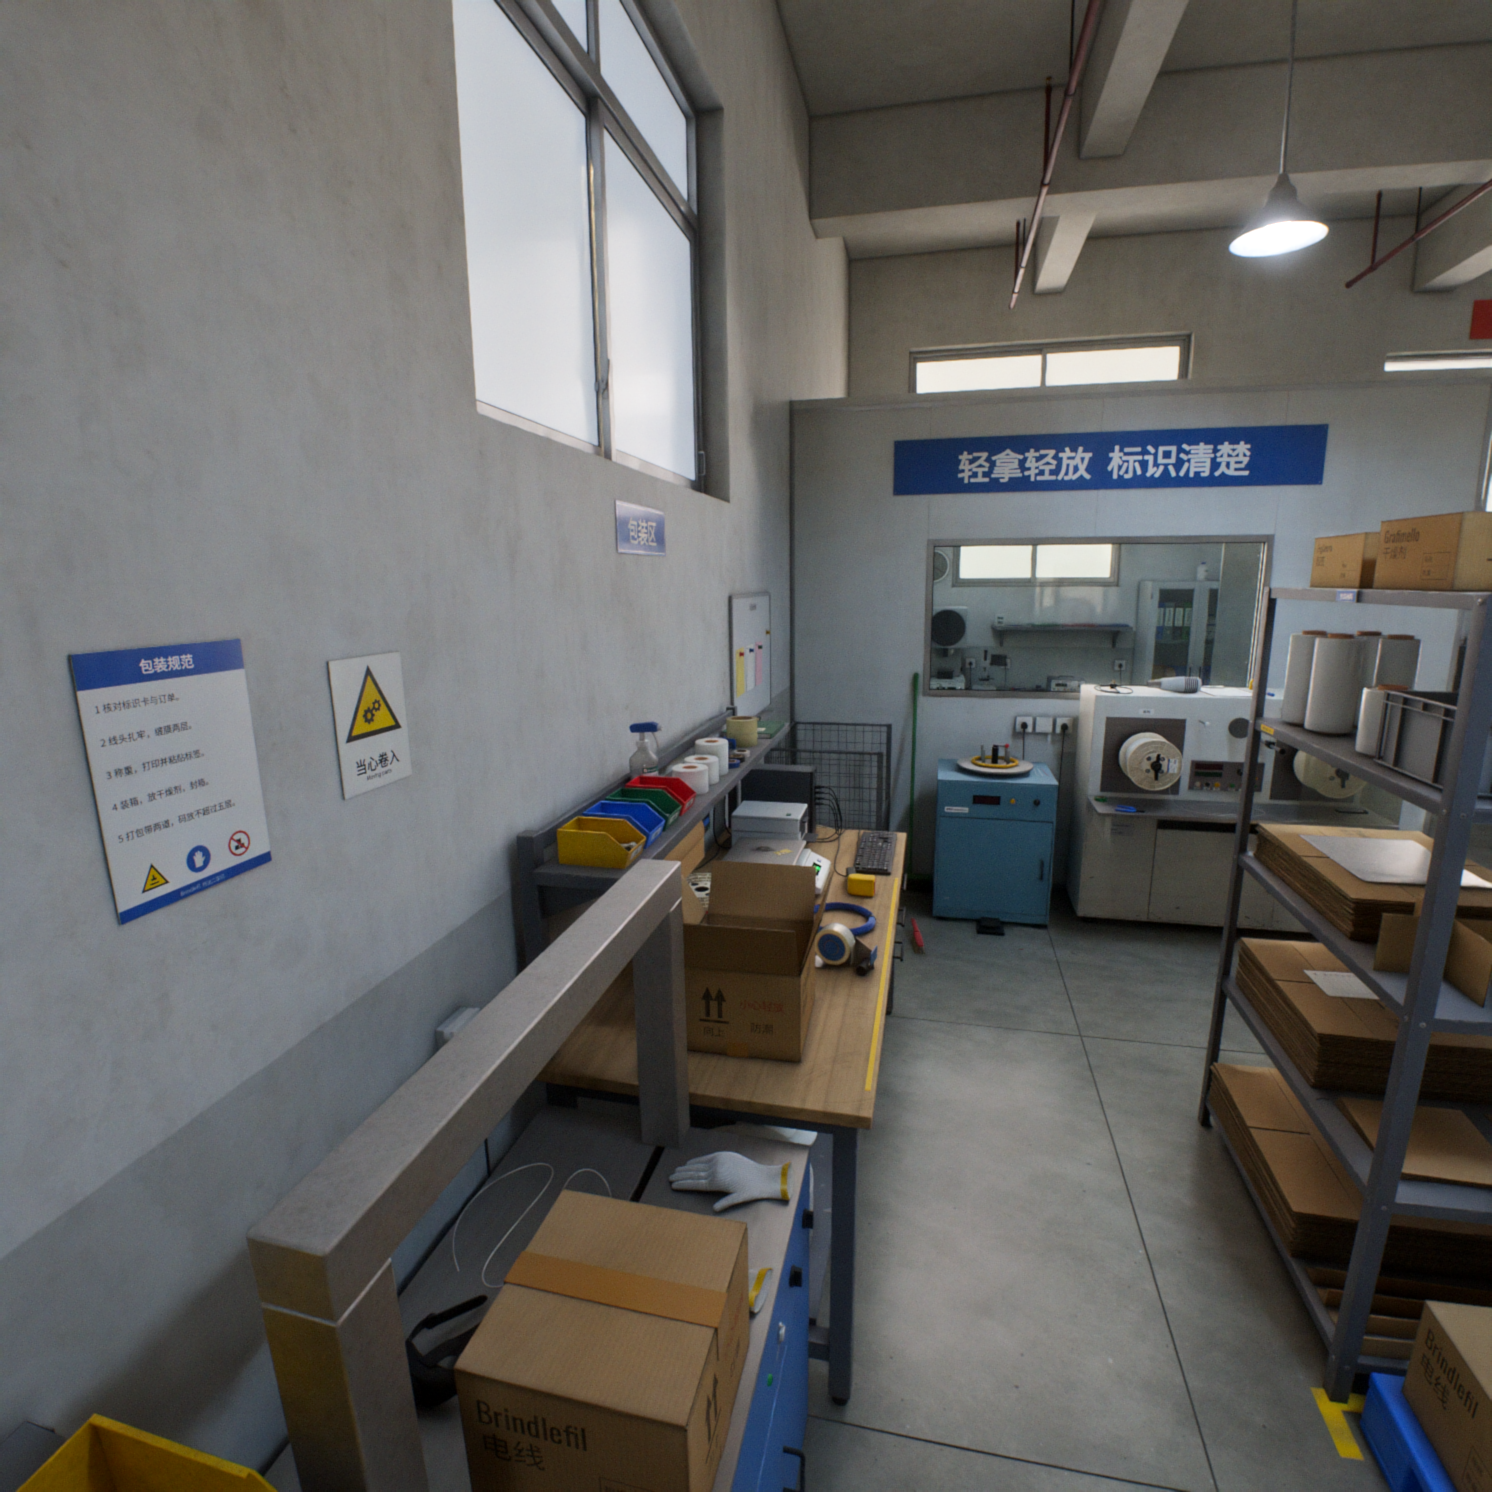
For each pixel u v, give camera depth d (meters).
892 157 4.719
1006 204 4.690
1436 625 3.939
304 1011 1.096
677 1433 0.800
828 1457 1.614
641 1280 0.970
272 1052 1.041
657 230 2.684
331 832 1.138
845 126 4.742
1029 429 4.203
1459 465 3.776
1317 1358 1.787
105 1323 0.817
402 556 1.270
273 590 1.020
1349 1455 1.572
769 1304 1.168
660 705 2.517
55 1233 0.767
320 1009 1.125
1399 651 1.965
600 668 2.052
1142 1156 2.471
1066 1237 2.168
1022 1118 2.666
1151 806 3.817
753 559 3.718
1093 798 3.972
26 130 0.702
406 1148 0.709
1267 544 4.045
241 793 0.979
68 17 0.729
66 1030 0.778
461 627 1.439
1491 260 5.392
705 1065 1.685
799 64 4.261
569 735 1.889
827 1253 1.913
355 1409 0.628
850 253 6.844
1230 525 4.072
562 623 1.833
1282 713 2.224
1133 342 6.712
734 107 3.107
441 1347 1.064
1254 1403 1.692
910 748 4.704
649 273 2.628
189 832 0.909
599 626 2.036
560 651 1.828
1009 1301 1.974
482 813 1.530
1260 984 2.276
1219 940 3.948
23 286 0.711
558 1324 0.911
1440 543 1.575
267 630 1.013
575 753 1.925
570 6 2.029
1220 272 6.350
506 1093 0.858
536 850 1.615
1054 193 4.561
